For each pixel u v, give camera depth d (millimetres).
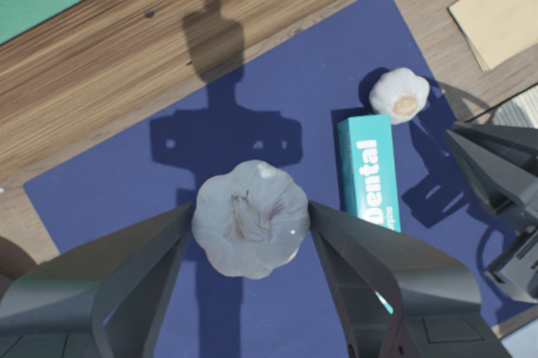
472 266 314
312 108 308
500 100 312
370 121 265
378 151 265
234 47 284
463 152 243
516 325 317
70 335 65
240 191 119
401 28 308
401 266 75
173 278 116
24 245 306
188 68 275
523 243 207
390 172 266
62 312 64
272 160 308
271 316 312
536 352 342
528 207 207
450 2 309
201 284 310
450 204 312
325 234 120
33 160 293
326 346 313
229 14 222
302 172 309
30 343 63
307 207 139
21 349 62
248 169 126
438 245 313
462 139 246
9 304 64
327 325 313
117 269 74
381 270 78
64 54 171
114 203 306
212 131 307
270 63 306
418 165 311
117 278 74
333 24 307
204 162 307
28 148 262
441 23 309
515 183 210
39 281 68
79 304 65
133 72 231
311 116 308
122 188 306
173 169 307
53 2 133
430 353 63
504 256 225
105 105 260
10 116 202
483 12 305
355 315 102
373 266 82
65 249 306
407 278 71
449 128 311
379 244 89
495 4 305
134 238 94
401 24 308
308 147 308
